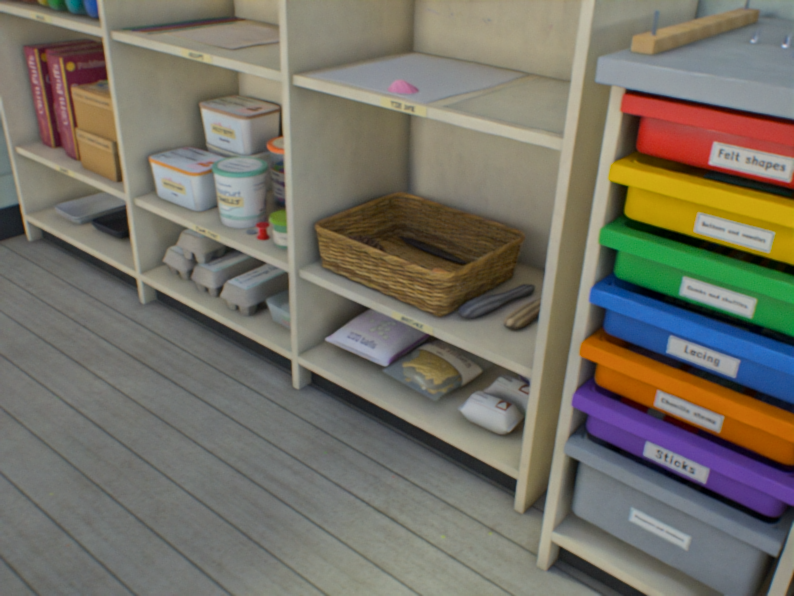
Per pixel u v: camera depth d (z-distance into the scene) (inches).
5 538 53.40
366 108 64.73
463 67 61.34
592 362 46.24
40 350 74.19
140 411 66.31
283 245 67.48
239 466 60.55
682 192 36.74
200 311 79.02
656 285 40.28
